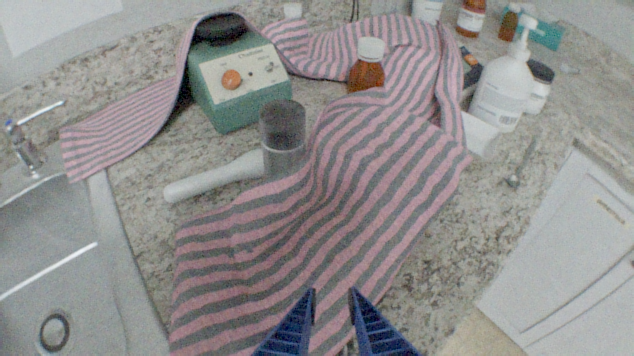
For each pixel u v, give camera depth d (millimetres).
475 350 969
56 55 405
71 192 391
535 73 432
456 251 290
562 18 788
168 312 244
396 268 259
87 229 441
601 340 552
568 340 667
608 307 519
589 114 503
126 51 472
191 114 457
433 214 267
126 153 385
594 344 577
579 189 546
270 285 263
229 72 375
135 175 364
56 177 367
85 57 427
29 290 384
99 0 404
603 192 491
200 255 259
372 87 373
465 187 353
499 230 306
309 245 269
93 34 432
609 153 428
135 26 476
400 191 261
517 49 350
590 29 712
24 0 312
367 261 251
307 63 500
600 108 531
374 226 254
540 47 777
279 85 415
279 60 420
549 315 719
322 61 546
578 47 770
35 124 420
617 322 498
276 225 265
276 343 117
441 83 438
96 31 433
